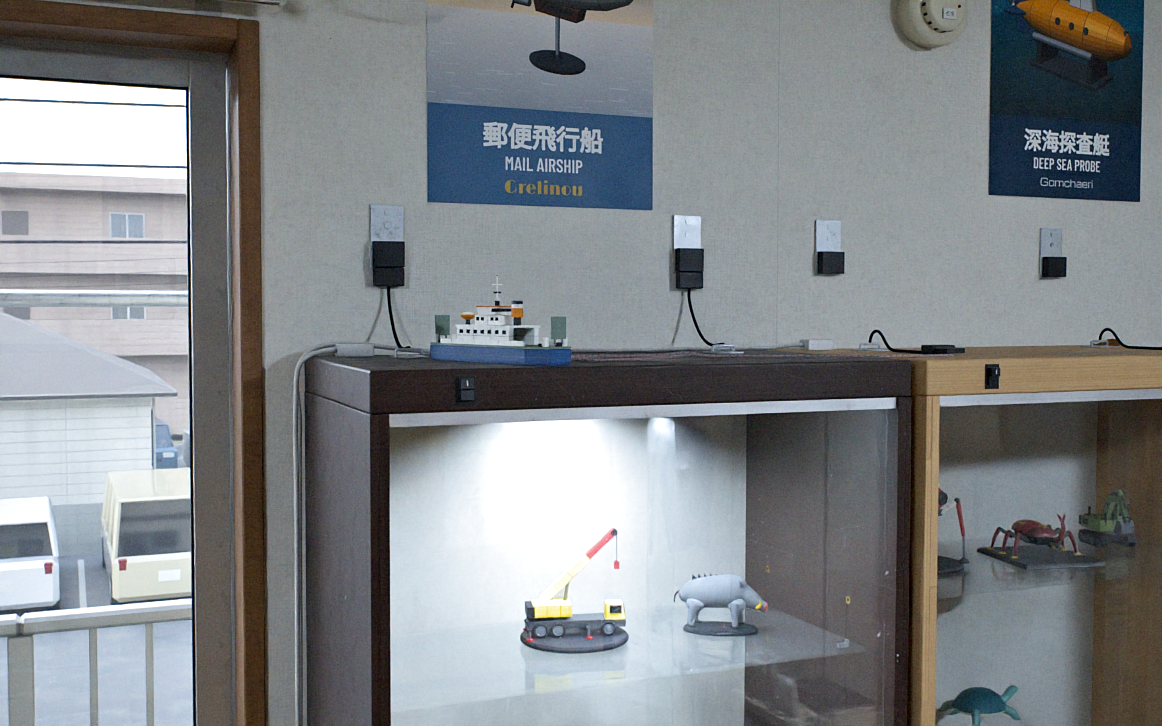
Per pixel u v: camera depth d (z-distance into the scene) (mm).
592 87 1559
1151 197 1945
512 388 1167
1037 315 1863
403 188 1469
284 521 1430
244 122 1385
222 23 1371
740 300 1658
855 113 1719
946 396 1375
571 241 1557
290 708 1441
